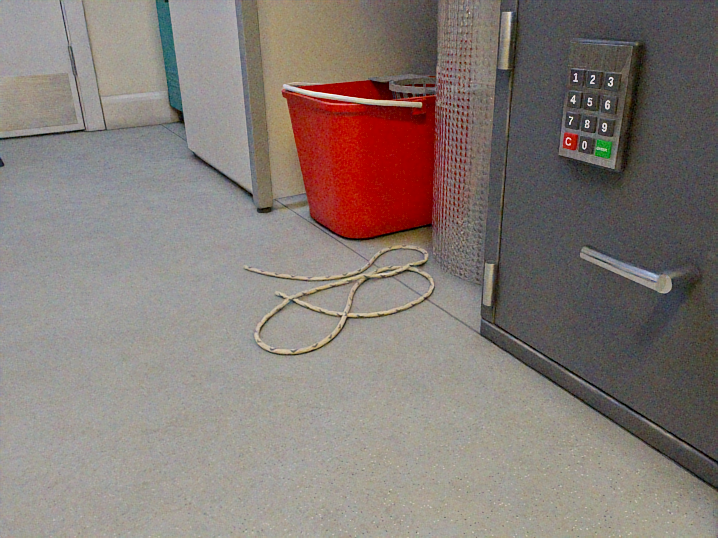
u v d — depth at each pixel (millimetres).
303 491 598
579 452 641
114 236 1258
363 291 1001
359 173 1131
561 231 690
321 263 1110
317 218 1291
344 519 565
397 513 570
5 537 553
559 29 633
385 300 970
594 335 680
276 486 605
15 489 608
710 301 552
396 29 1483
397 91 1239
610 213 626
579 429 675
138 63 2303
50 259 1151
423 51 1541
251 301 976
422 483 605
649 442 646
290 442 664
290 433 678
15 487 610
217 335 879
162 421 702
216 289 1019
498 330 828
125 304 974
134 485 610
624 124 575
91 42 2204
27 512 580
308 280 1042
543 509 571
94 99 2258
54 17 2124
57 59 2171
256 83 1266
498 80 726
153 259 1142
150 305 970
